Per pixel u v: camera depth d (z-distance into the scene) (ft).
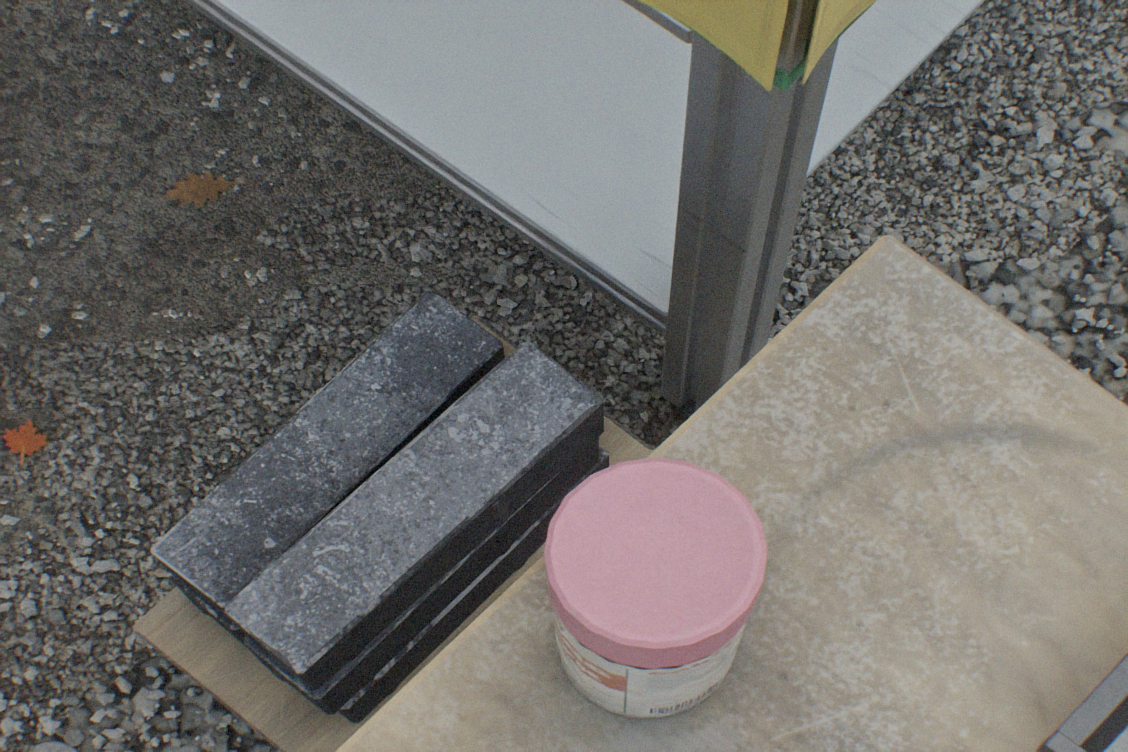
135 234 6.188
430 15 5.516
